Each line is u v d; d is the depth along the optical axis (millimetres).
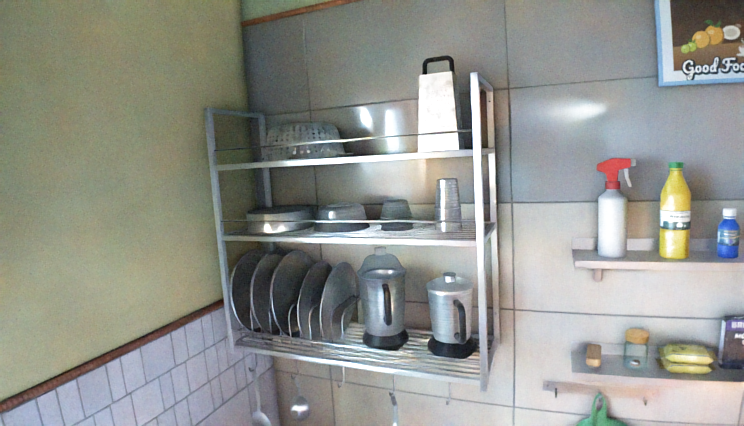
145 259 1066
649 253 1009
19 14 770
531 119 1110
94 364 912
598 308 1105
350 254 1368
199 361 1216
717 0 896
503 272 1189
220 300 1306
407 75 1221
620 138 1035
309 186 1393
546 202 1123
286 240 1143
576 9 1033
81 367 883
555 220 1120
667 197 938
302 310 1187
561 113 1080
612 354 1102
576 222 1100
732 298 974
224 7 1337
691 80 945
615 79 1023
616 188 986
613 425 1106
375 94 1266
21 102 785
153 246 1090
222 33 1331
